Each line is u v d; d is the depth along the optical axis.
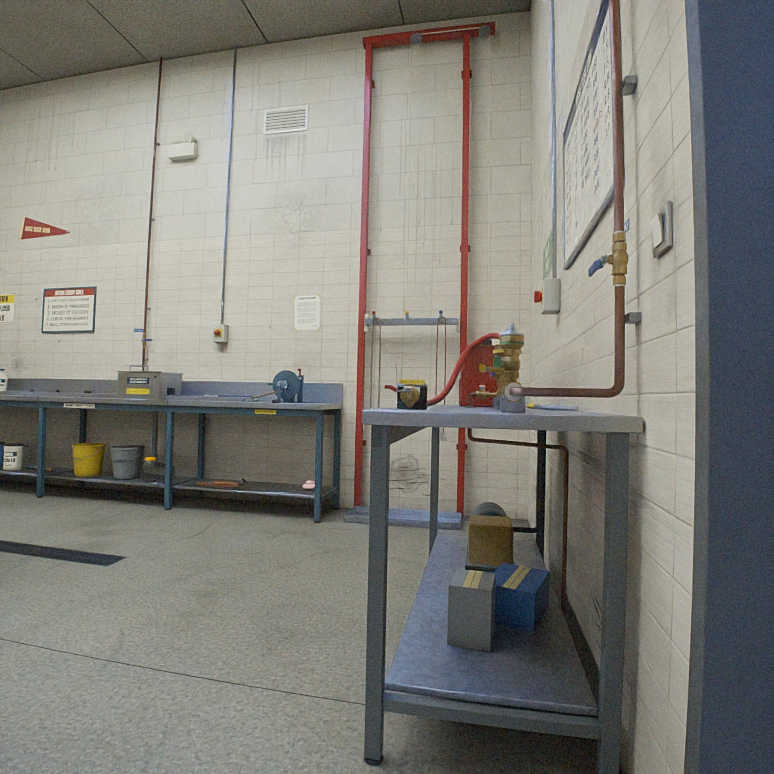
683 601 0.789
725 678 0.675
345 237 3.862
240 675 1.454
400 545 2.837
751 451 0.681
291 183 3.975
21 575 2.161
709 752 0.675
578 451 1.719
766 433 0.678
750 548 0.676
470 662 1.239
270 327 3.959
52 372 4.380
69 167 4.435
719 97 0.706
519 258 3.587
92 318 4.297
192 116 4.189
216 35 3.971
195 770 1.060
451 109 3.731
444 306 3.685
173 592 2.059
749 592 0.674
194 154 4.108
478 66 3.702
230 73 4.131
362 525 3.268
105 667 1.459
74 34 3.927
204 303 4.089
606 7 1.274
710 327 0.699
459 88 3.727
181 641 1.644
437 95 3.758
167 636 1.675
